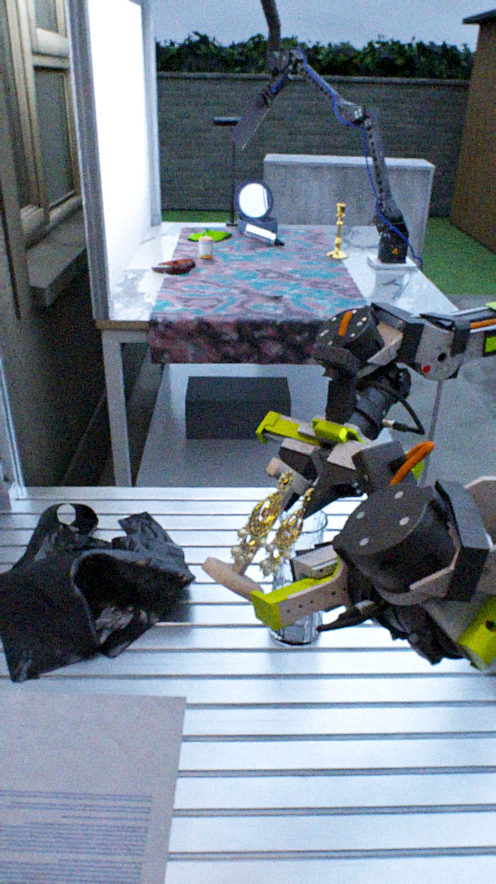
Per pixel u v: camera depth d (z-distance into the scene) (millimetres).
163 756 782
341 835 702
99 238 1663
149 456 2330
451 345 697
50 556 1066
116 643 934
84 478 2359
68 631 918
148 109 2746
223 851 685
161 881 656
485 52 6725
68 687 869
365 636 963
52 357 1980
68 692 862
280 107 7665
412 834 704
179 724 822
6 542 1139
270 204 2863
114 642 935
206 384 2499
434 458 2014
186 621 982
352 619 439
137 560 962
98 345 2616
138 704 848
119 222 2118
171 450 2371
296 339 1801
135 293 1990
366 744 803
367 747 799
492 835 704
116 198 2058
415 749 797
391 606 444
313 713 842
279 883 657
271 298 1952
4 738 797
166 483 2176
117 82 2043
